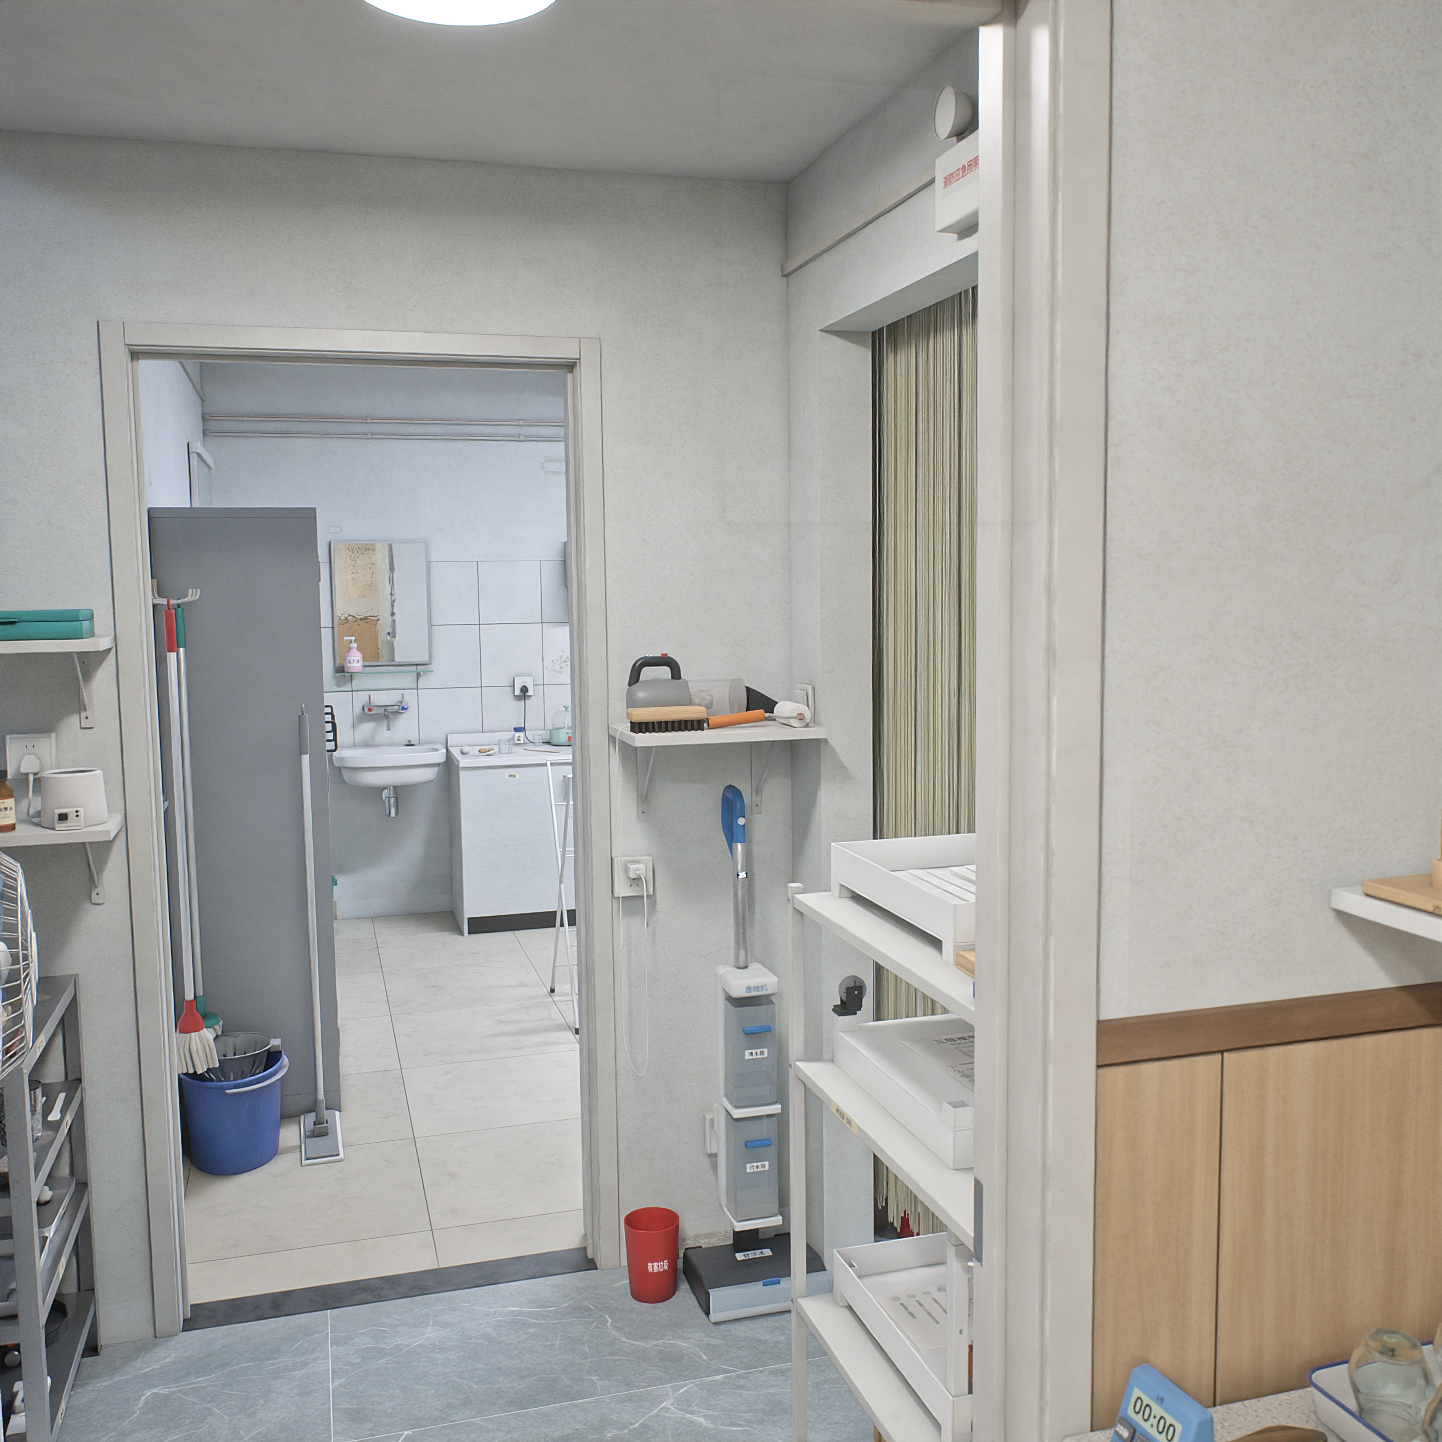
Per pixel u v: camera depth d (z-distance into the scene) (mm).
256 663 4033
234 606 4002
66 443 2764
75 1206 2781
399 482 6542
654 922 3195
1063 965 1174
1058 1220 1196
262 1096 3807
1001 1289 1261
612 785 3138
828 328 2952
